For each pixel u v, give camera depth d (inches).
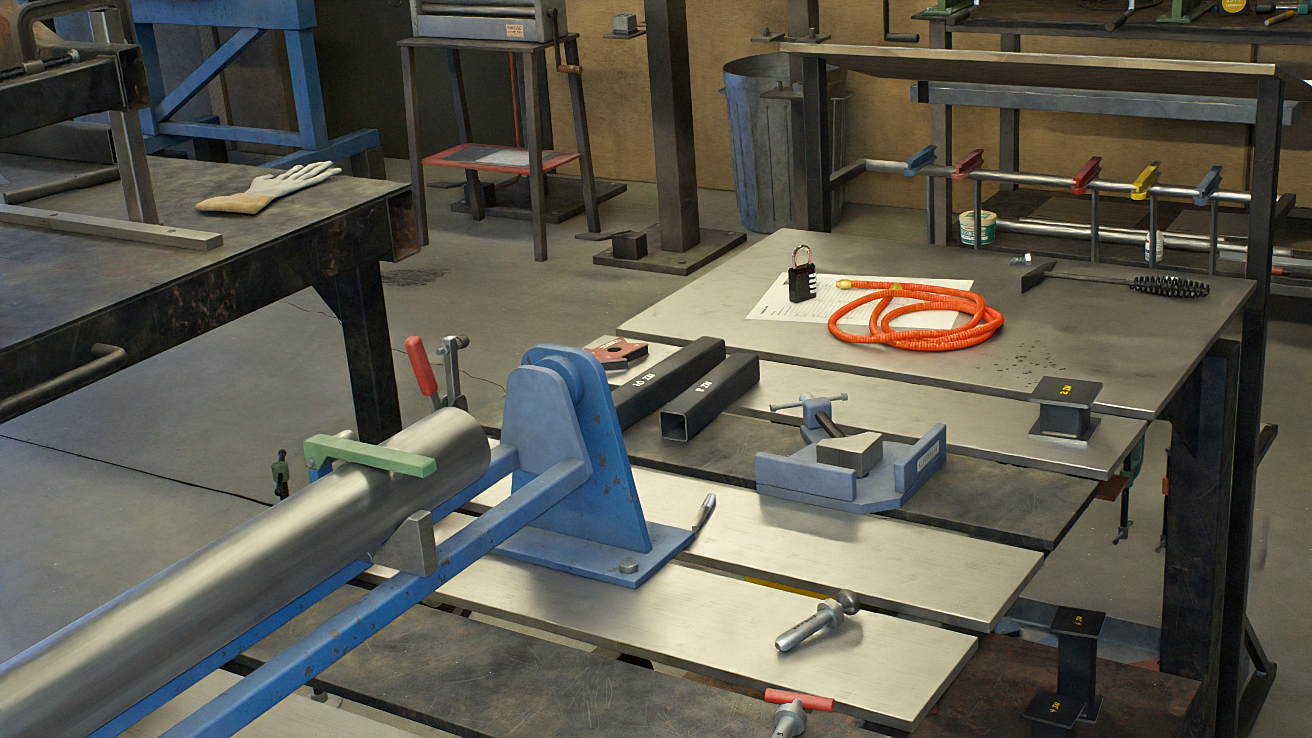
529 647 60.89
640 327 92.37
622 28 209.04
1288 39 164.02
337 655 52.92
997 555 64.96
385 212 114.77
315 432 173.84
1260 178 93.84
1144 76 97.09
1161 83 100.50
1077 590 132.33
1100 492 75.15
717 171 250.81
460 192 261.47
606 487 66.18
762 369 85.16
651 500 71.71
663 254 219.71
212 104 298.39
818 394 81.53
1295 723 113.42
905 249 102.27
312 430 174.41
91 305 95.46
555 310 205.08
